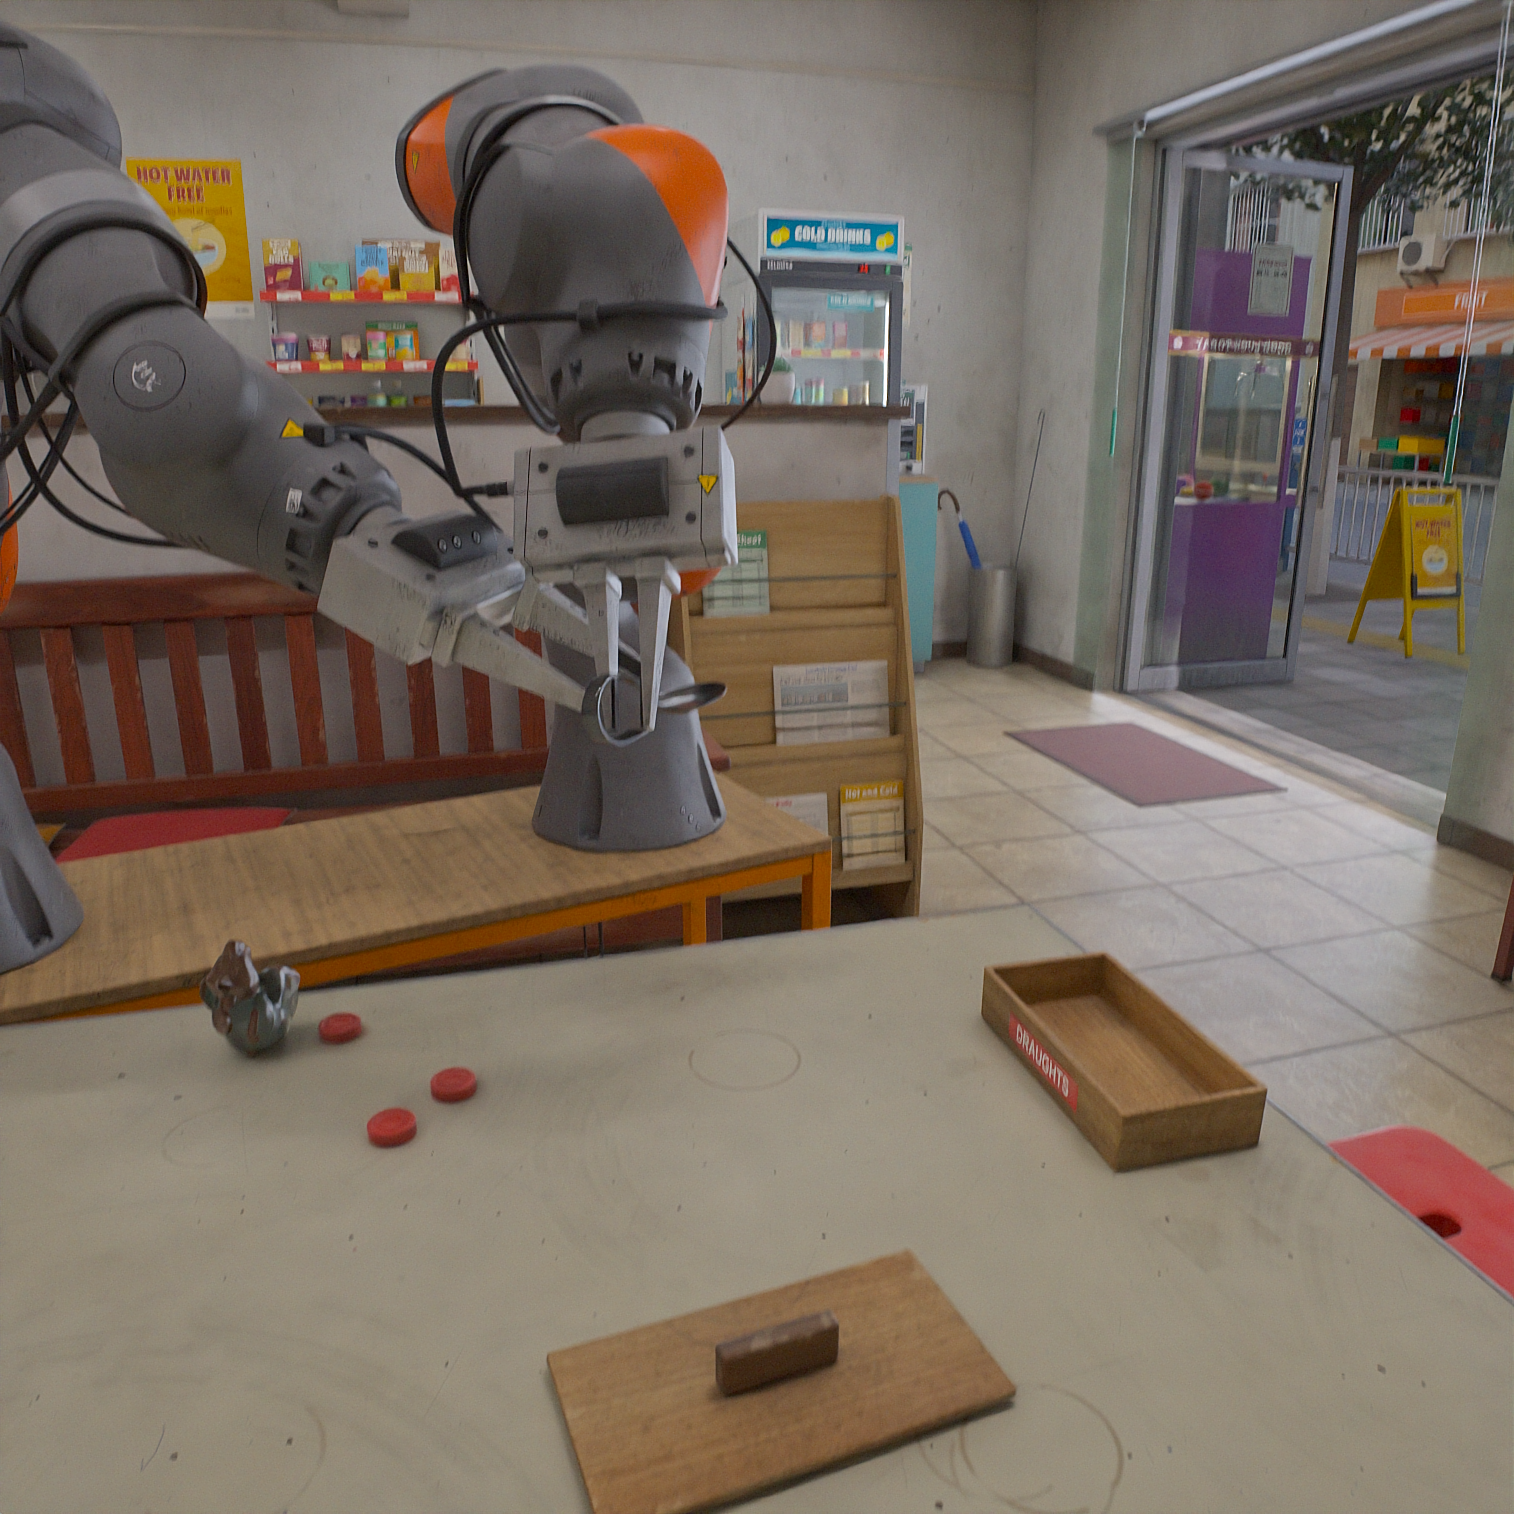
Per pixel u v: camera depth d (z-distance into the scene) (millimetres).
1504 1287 905
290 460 686
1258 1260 612
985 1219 649
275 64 4211
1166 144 4325
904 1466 491
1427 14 2976
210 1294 586
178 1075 785
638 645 1336
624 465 665
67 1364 536
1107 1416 515
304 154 4329
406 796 2557
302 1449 495
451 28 4342
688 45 4596
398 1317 574
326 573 667
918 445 5141
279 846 1339
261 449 685
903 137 4941
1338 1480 478
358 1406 519
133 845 2048
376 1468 487
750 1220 649
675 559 681
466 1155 705
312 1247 622
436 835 1377
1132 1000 843
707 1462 482
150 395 649
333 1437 502
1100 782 3779
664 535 668
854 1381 525
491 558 723
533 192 659
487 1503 472
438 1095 757
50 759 2323
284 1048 822
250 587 2267
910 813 2621
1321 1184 673
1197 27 3946
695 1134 728
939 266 5150
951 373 5311
